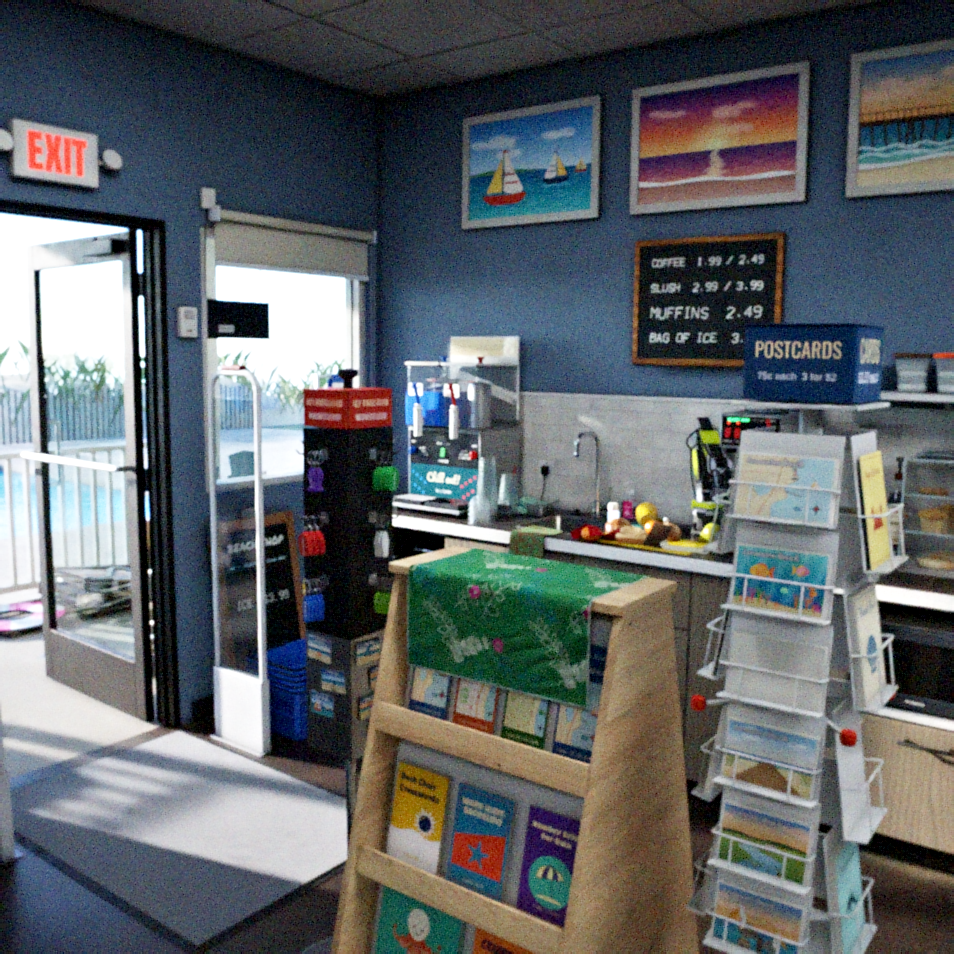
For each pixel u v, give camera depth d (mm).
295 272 4216
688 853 2017
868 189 3261
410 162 4513
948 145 3103
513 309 4238
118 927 2527
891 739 2841
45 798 3247
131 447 3823
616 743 1687
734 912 1563
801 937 1495
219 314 3962
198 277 3836
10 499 5703
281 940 2491
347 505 2080
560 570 1910
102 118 3428
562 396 4107
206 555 3987
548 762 1693
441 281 4468
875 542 1461
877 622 1547
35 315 4232
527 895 1770
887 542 1520
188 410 3853
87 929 2513
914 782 2811
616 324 3937
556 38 3696
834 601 1629
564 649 1716
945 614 2985
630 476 3949
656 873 1886
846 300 3372
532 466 4240
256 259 4049
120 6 3356
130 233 3704
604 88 3864
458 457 4023
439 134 4394
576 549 3429
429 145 4435
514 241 4201
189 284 3804
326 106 4319
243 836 3024
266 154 4063
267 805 3240
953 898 2700
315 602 2111
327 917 2602
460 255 4387
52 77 3258
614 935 1753
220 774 3474
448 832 1905
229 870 2819
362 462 2102
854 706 1461
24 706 4117
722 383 3684
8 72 3131
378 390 2128
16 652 4861
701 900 1659
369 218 4612
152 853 2904
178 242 3744
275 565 4213
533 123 4062
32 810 3157
